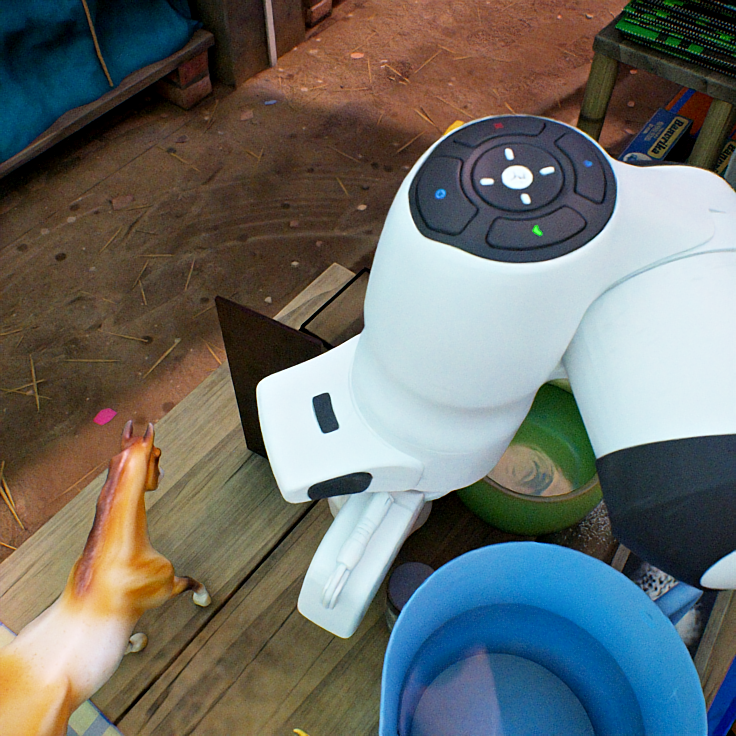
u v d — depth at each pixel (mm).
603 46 1023
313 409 389
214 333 1708
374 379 357
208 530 569
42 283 1795
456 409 331
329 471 373
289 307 694
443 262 272
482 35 2394
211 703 499
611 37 1018
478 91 2226
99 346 1688
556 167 276
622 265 305
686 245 307
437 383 315
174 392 1617
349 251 1854
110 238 1881
